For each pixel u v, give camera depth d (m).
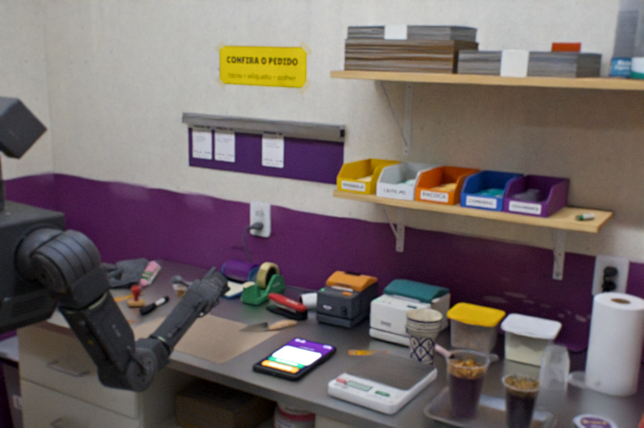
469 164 1.982
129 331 1.470
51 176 2.887
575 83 1.570
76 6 2.646
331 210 2.244
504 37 1.868
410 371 1.683
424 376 1.661
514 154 1.912
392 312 1.900
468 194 1.791
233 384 1.709
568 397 1.646
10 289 1.351
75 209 2.865
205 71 2.396
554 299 1.931
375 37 1.835
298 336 1.957
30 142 1.415
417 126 2.040
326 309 2.032
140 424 1.968
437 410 1.552
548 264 1.922
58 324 2.011
